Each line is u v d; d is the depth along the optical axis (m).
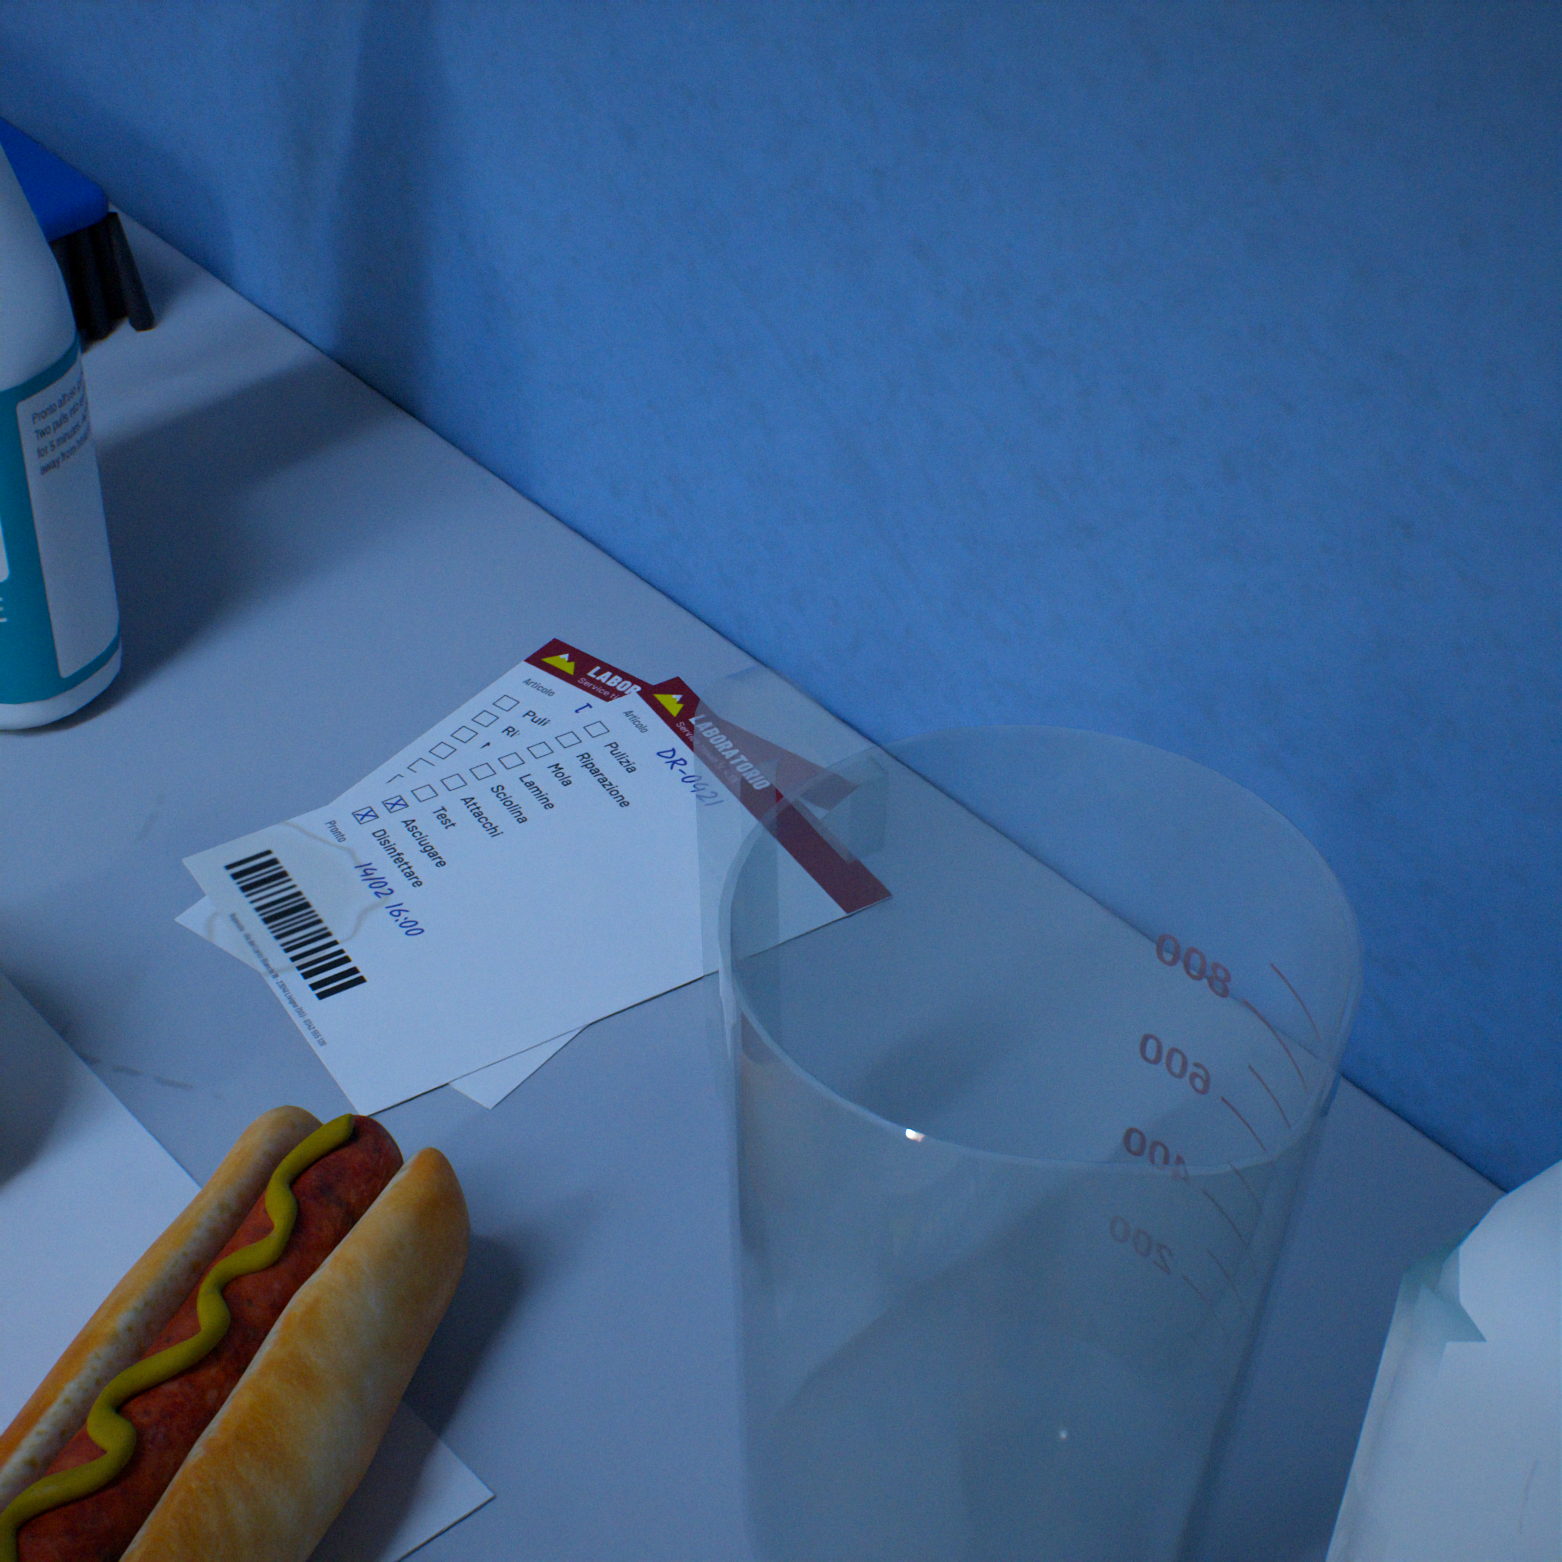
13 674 0.725
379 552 0.814
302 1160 0.563
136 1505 0.504
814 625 0.757
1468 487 0.558
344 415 0.871
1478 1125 0.635
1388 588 0.587
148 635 0.780
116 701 0.757
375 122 0.822
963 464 0.679
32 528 0.702
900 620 0.726
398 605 0.794
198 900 0.696
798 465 0.731
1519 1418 0.317
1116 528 0.646
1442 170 0.529
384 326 0.869
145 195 0.961
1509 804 0.586
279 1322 0.533
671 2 0.690
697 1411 0.579
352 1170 0.568
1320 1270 0.613
